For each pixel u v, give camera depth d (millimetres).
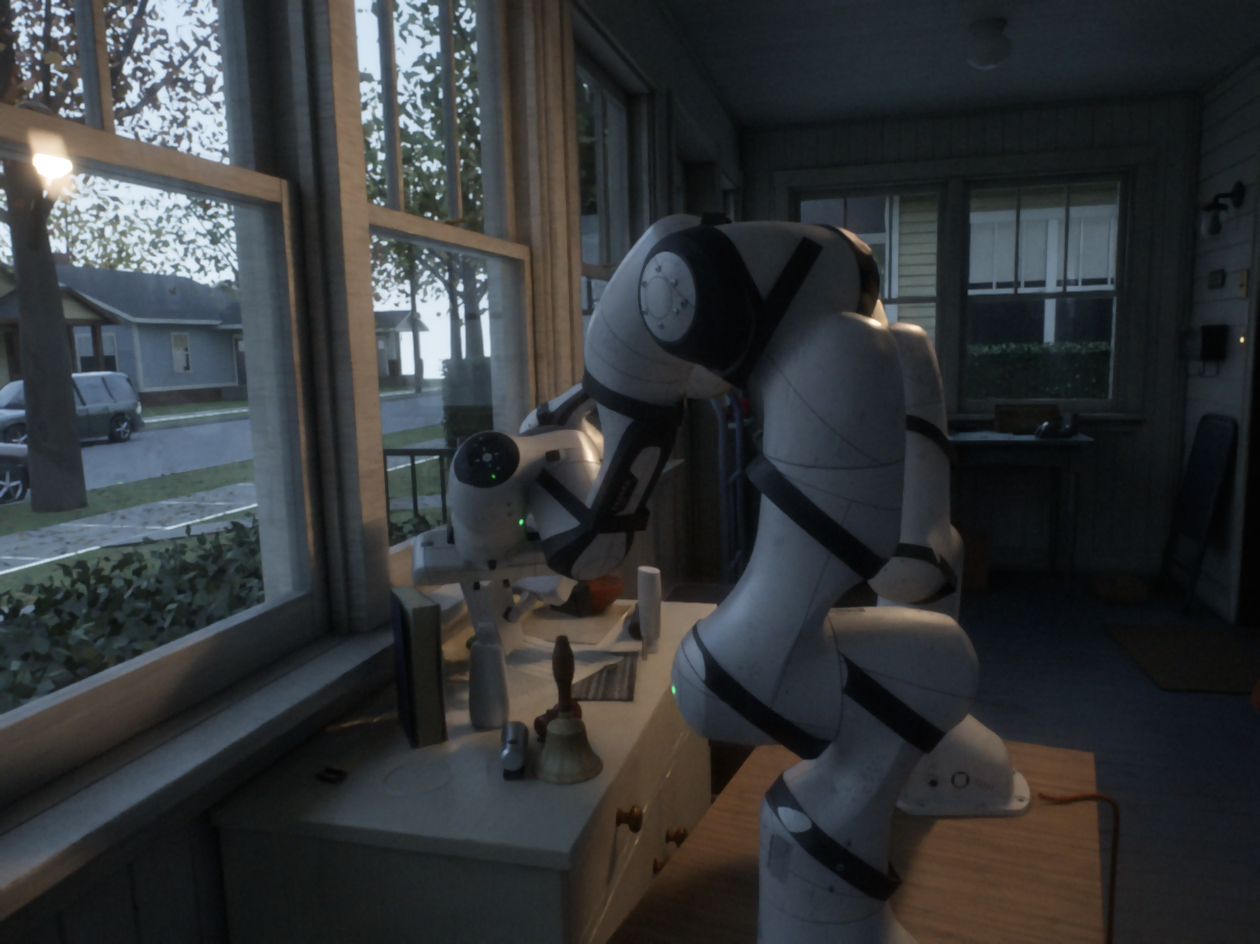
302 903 997
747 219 4951
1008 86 4185
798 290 702
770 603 715
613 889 1107
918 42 3538
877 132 4724
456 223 1667
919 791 1214
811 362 669
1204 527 3948
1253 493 3756
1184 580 4442
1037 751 1366
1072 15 3275
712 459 4292
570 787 1022
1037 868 1064
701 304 672
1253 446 3731
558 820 951
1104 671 3360
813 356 668
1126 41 3577
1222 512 4034
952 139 4639
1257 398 3703
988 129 4591
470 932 947
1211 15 3301
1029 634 3804
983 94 4313
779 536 710
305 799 1009
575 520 977
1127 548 4706
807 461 680
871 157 4748
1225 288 4019
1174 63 3880
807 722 727
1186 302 4459
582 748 1049
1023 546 4833
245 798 1014
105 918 868
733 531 2795
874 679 723
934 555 1118
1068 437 4242
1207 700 3067
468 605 1315
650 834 1287
